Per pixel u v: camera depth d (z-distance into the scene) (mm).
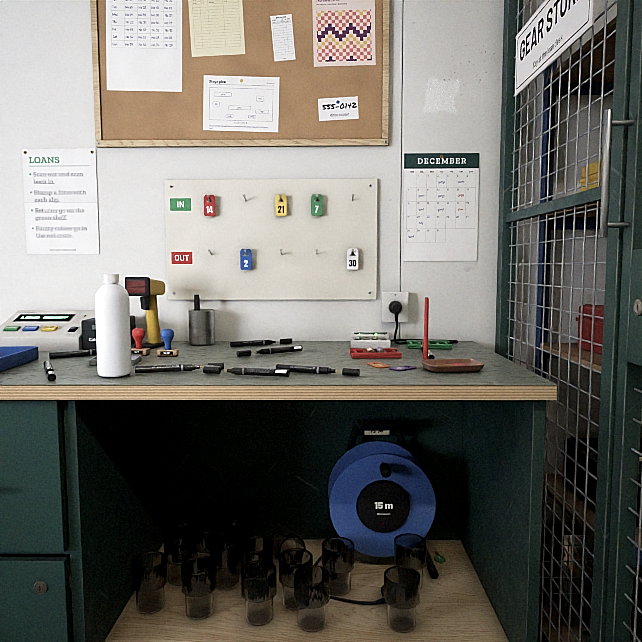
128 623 1295
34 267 1665
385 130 1600
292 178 1632
